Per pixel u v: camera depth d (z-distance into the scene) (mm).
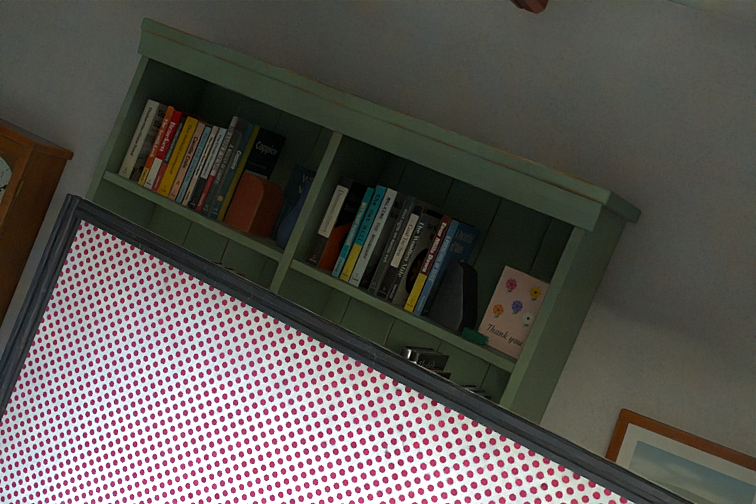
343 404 1659
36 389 1942
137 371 1846
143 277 1868
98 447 1861
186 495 1766
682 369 2051
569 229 2175
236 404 1747
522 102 2268
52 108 2849
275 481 1694
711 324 2039
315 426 1676
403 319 2070
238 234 2263
